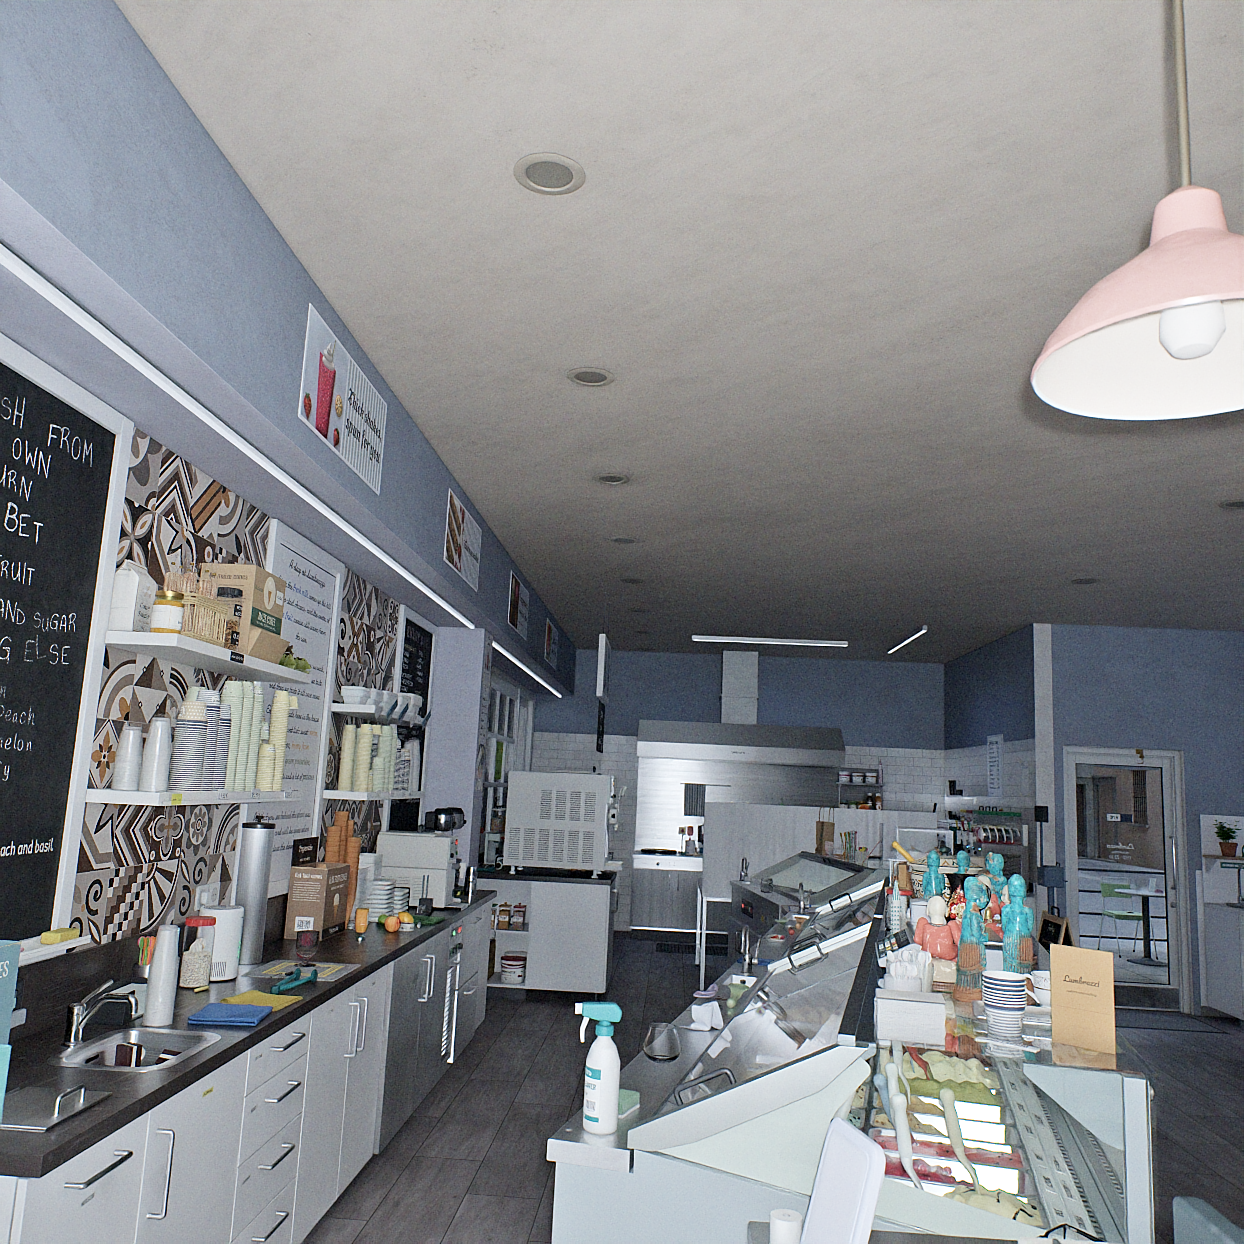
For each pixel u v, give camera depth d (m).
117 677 3.064
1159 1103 5.808
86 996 2.670
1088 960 1.980
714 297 3.300
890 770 11.747
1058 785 8.722
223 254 2.672
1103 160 2.506
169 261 2.399
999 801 9.699
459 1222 3.820
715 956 10.159
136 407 2.941
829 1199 1.510
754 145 2.513
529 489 5.584
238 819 3.960
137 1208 2.271
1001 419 4.232
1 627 2.517
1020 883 2.576
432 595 5.619
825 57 2.201
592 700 12.057
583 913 7.727
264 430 3.088
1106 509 5.439
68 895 2.813
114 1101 2.189
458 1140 4.680
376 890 5.014
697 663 12.064
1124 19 2.055
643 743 11.169
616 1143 2.052
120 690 3.084
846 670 11.959
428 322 3.583
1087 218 2.756
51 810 2.748
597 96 2.361
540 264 3.143
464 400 4.309
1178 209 1.029
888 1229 1.869
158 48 2.272
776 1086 1.961
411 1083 4.610
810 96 2.326
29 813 2.655
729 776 11.823
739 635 10.498
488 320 3.545
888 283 3.157
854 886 6.600
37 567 2.649
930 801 11.668
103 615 2.931
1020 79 2.239
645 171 2.641
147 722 3.248
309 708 4.645
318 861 4.869
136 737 3.003
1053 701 8.838
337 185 2.771
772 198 2.734
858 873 6.624
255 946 3.791
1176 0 1.088
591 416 4.426
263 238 2.915
